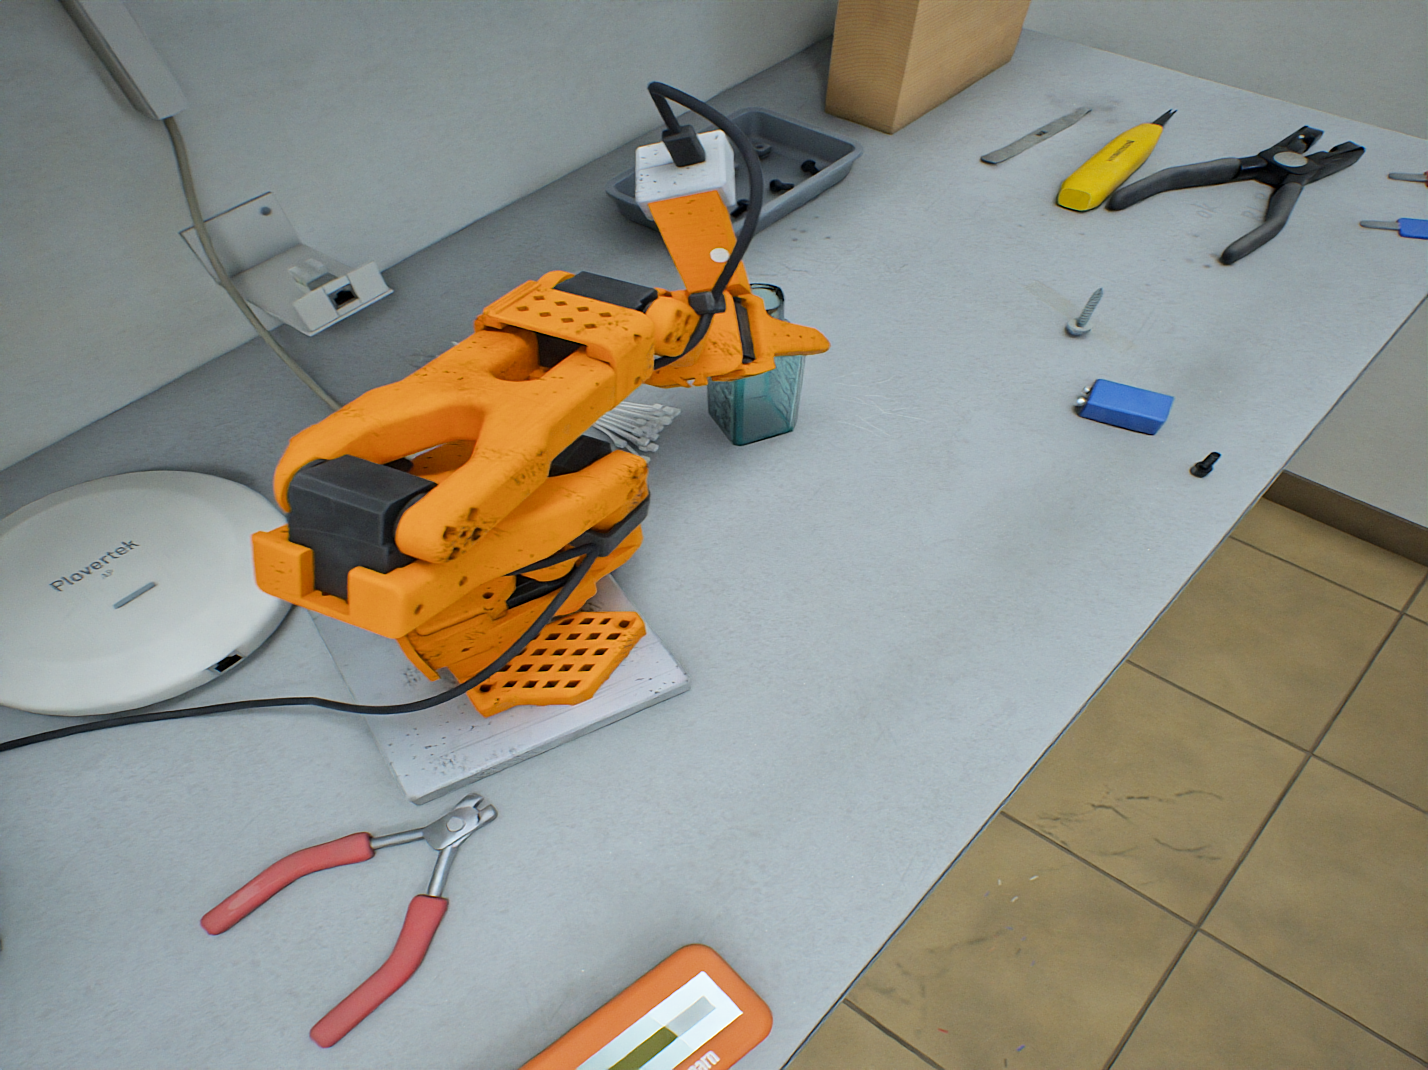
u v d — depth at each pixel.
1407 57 0.913
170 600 0.432
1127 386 0.540
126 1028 0.357
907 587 0.478
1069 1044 1.011
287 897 0.386
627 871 0.392
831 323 0.599
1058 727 0.431
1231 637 1.315
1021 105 0.757
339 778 0.417
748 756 0.423
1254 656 1.297
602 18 0.629
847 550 0.492
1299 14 0.935
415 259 0.639
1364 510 1.370
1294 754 1.210
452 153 0.612
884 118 0.722
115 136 0.456
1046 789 1.183
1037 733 0.429
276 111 0.506
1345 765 1.201
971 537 0.497
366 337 0.592
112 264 0.496
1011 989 1.043
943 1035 1.016
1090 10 1.046
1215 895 1.106
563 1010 0.360
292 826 0.404
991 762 0.421
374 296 0.537
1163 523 0.502
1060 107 0.755
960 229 0.658
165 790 0.413
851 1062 1.001
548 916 0.381
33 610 0.428
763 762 0.421
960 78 0.752
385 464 0.297
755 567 0.485
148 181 0.481
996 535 0.497
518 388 0.284
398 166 0.588
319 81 0.512
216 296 0.555
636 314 0.309
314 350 0.584
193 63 0.459
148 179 0.480
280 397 0.560
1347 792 1.180
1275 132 0.732
